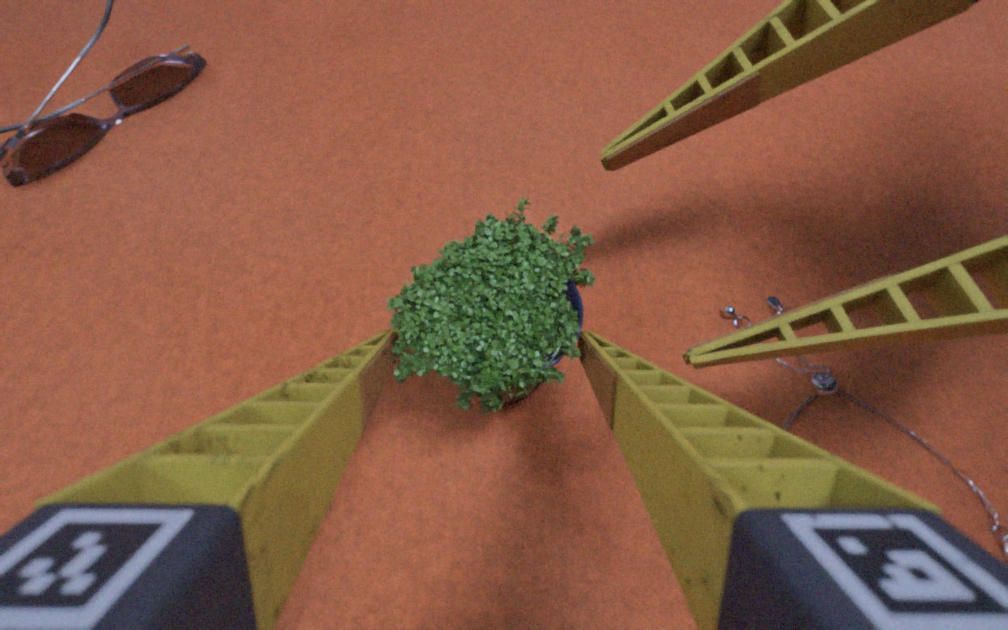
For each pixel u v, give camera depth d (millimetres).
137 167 278
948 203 277
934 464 198
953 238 263
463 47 348
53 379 209
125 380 210
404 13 371
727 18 377
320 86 321
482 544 179
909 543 60
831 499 81
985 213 273
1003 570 56
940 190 282
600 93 324
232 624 66
